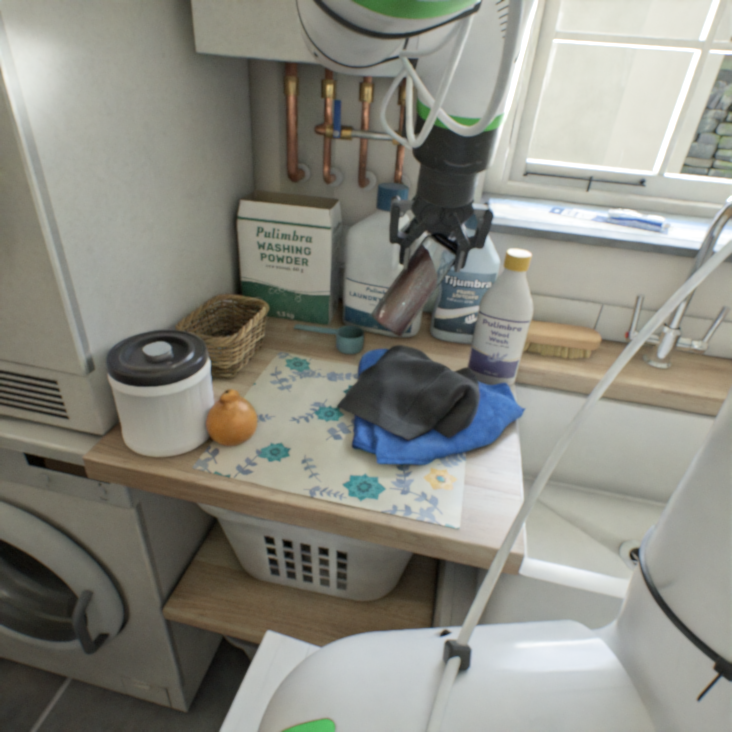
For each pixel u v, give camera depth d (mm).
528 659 247
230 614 956
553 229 965
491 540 593
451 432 714
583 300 1033
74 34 544
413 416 741
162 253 773
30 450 724
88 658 1149
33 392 692
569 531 944
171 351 662
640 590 251
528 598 622
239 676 1279
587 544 920
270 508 634
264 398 801
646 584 242
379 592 976
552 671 241
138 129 671
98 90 591
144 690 1174
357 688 228
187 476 649
